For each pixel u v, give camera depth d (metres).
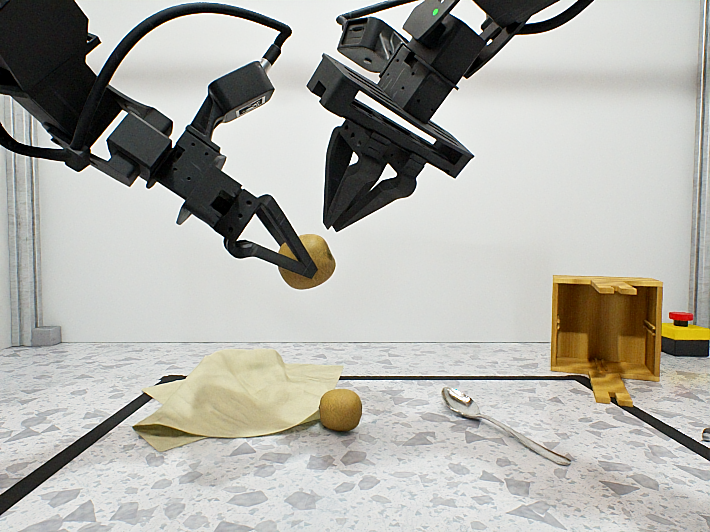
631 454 0.483
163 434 0.525
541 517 0.372
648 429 0.548
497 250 1.006
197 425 0.531
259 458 0.471
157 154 0.340
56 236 0.990
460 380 0.738
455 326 1.013
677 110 0.997
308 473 0.441
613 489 0.415
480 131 0.993
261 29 0.976
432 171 0.996
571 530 0.356
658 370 0.731
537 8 0.306
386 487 0.417
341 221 0.396
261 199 0.350
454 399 0.616
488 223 1.003
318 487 0.416
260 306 1.004
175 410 0.535
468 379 0.743
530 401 0.642
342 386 0.705
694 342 0.896
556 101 0.992
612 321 0.826
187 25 0.973
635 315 0.812
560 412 0.601
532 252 1.007
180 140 0.363
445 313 1.011
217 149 0.371
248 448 0.494
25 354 0.894
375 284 1.006
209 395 0.578
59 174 0.984
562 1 0.983
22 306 0.966
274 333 1.007
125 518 0.369
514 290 1.011
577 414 0.594
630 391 0.687
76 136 0.322
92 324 1.001
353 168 0.341
